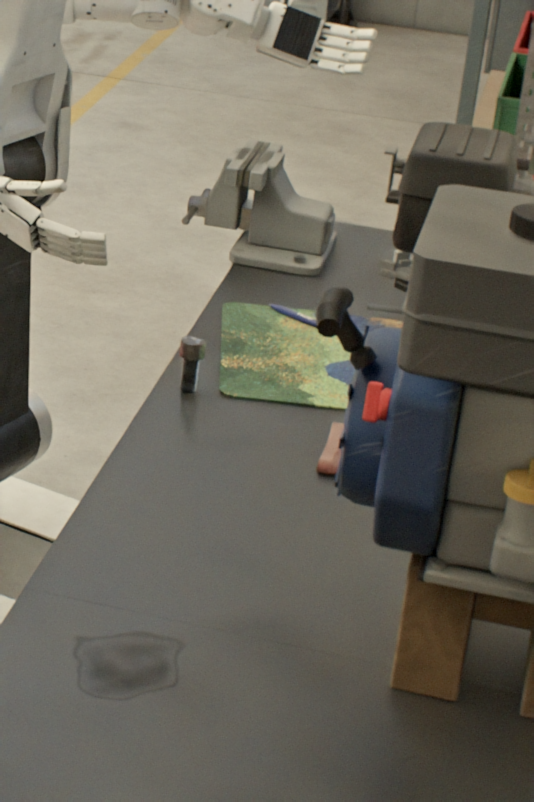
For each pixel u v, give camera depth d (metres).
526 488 1.699
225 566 2.066
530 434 1.737
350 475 1.800
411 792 1.715
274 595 2.017
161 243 5.765
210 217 2.969
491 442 1.746
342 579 2.058
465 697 1.863
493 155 1.850
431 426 1.718
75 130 6.771
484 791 1.724
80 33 8.059
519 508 1.710
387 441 1.736
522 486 1.702
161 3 3.092
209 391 2.483
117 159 6.497
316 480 2.270
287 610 1.991
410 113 7.281
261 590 2.024
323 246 2.940
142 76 7.499
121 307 5.271
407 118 7.215
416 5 8.535
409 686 1.861
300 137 6.887
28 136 2.956
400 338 1.639
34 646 1.893
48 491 3.383
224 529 2.143
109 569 2.043
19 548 3.273
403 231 1.861
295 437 2.375
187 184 6.302
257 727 1.791
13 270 3.013
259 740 1.772
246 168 2.913
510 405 1.740
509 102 5.802
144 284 5.443
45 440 3.154
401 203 1.857
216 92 7.361
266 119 7.069
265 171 2.899
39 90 2.975
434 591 1.825
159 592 2.006
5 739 1.746
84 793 1.680
